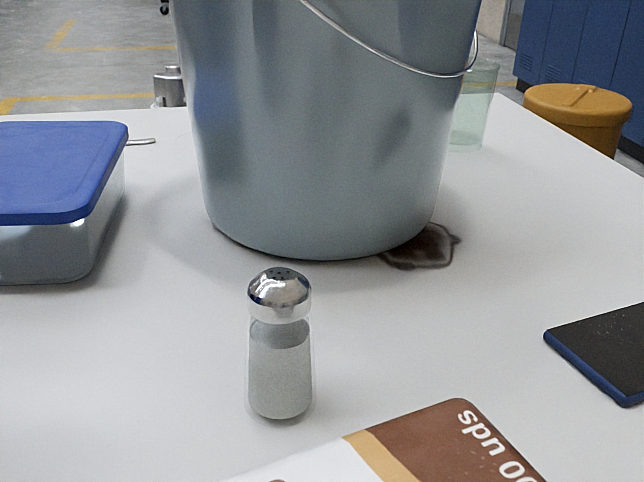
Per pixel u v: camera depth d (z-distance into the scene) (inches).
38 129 22.18
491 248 20.75
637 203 24.11
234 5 15.57
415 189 19.12
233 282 18.58
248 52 16.08
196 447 13.07
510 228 22.03
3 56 162.14
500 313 17.53
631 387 14.49
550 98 84.68
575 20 120.22
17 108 125.10
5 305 17.28
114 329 16.47
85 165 19.45
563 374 15.35
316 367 15.35
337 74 15.97
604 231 22.01
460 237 21.36
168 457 12.82
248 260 19.70
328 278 18.90
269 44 15.75
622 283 19.06
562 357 15.92
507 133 30.85
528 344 16.35
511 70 162.44
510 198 24.22
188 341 16.11
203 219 22.06
